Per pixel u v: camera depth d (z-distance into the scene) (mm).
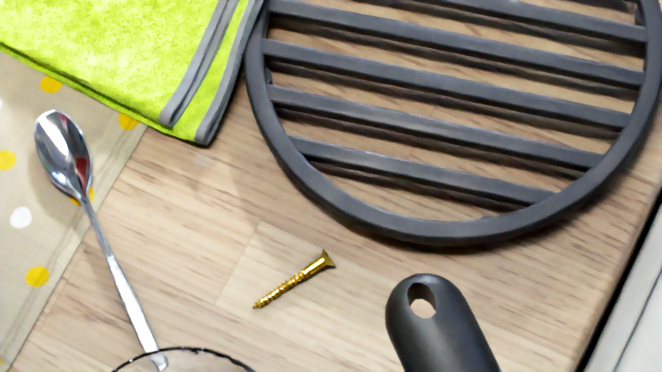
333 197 727
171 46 770
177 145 762
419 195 743
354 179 748
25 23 781
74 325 735
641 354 731
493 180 724
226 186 752
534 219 715
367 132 756
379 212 722
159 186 755
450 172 727
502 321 719
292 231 742
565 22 748
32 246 749
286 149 737
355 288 730
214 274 738
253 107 746
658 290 741
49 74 778
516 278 725
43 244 749
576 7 770
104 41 775
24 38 776
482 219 718
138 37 774
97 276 742
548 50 763
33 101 775
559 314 718
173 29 773
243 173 754
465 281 727
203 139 751
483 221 717
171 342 728
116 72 766
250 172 754
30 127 771
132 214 751
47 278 743
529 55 744
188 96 761
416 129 735
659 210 750
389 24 755
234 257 740
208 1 773
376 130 756
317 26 778
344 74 752
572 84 756
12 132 771
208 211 749
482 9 754
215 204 750
